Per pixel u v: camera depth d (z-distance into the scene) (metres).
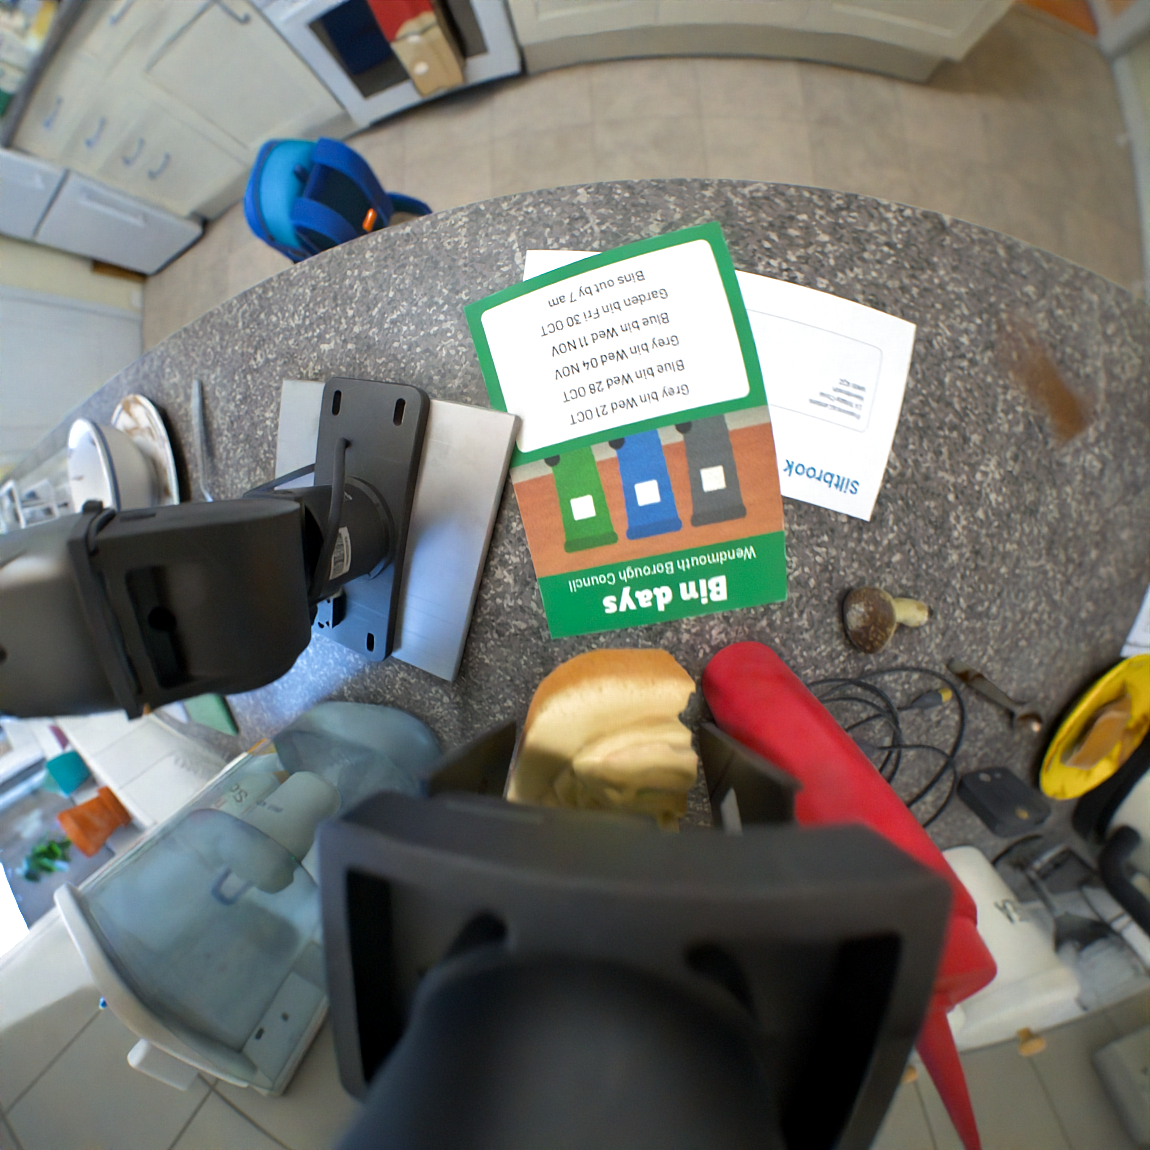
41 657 0.059
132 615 0.074
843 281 0.106
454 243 0.158
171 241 1.020
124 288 1.211
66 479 0.421
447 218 0.153
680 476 0.165
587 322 0.154
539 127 0.667
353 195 0.687
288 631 0.117
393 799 0.064
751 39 0.349
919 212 0.076
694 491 0.165
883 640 0.128
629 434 0.167
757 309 0.126
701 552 0.174
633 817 0.061
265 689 0.347
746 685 0.149
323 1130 0.115
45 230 0.635
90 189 0.583
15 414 0.908
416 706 0.276
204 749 0.443
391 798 0.064
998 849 0.142
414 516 0.208
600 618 0.204
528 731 0.130
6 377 0.828
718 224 0.116
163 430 0.258
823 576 0.155
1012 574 0.108
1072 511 0.081
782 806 0.054
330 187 0.608
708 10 0.296
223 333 0.222
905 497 0.127
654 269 0.134
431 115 0.717
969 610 0.125
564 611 0.209
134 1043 0.128
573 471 0.182
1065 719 0.097
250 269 1.087
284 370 0.216
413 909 0.057
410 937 0.055
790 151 0.494
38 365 0.947
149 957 0.110
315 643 0.292
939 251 0.079
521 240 0.148
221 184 0.829
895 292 0.097
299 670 0.313
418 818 0.056
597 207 0.131
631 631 0.202
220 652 0.097
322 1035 0.180
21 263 0.710
